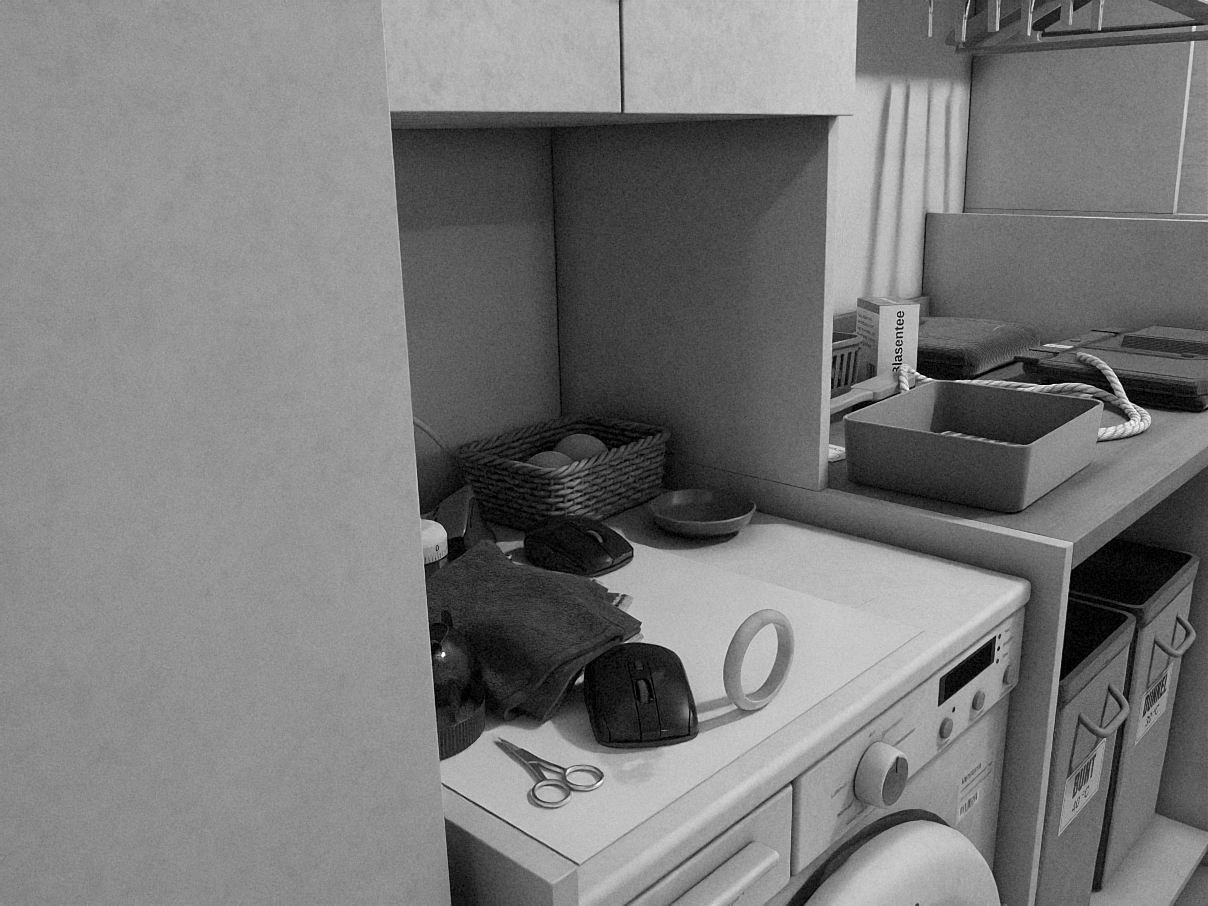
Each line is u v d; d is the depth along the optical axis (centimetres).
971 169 203.7
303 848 44.9
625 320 125.1
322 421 42.0
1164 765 187.4
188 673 39.7
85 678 36.8
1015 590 94.8
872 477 112.1
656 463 120.2
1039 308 185.4
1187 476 120.2
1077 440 111.8
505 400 129.1
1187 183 185.5
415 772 48.7
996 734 100.2
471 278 122.1
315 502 42.4
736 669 72.3
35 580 35.1
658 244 119.2
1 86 31.8
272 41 37.8
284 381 40.5
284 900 44.6
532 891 51.2
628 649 77.0
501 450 120.1
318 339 41.3
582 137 123.5
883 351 153.3
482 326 124.5
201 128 36.5
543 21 71.9
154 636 38.4
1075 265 179.6
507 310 126.9
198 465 38.6
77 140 33.7
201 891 41.6
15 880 36.2
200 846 41.3
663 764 69.2
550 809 64.8
